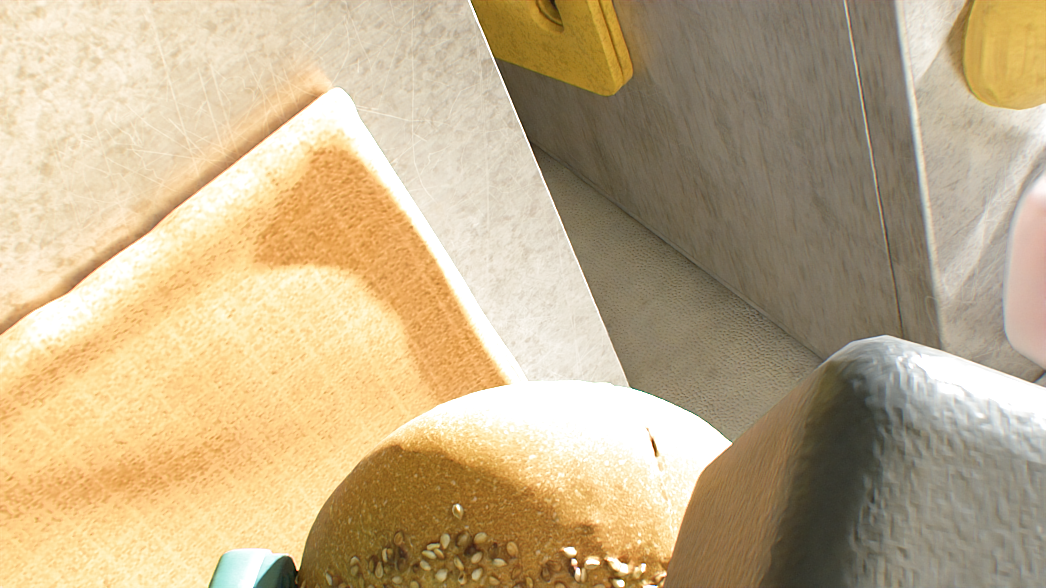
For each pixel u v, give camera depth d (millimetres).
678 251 1148
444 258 551
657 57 933
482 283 593
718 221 1029
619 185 1169
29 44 429
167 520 543
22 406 475
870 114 743
